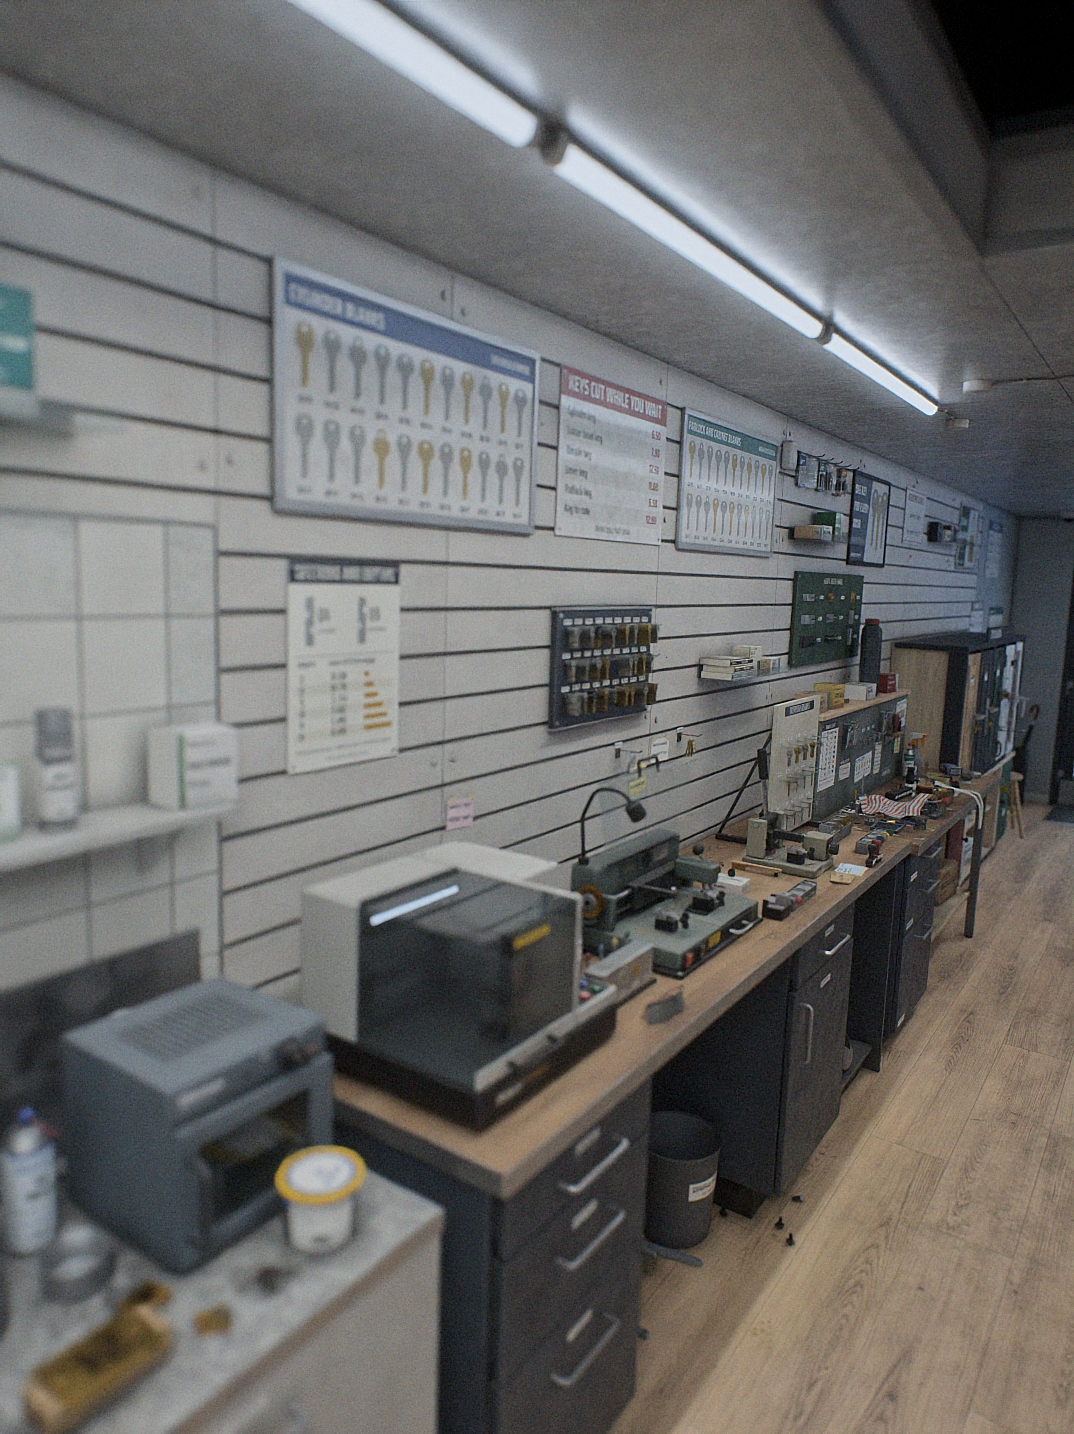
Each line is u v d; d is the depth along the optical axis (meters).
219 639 1.663
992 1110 3.408
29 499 1.374
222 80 1.284
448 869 1.877
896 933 3.714
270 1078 1.371
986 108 5.067
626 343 2.642
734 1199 2.805
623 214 1.709
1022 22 4.292
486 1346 1.562
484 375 2.165
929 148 1.505
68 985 1.496
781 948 2.440
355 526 1.900
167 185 1.497
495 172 1.548
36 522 1.386
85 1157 1.362
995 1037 3.967
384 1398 1.358
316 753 1.873
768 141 1.408
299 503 1.762
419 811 2.152
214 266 1.581
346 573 1.888
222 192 1.578
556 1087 1.737
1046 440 4.078
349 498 1.869
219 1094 1.298
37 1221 1.301
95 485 1.452
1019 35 4.393
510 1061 1.621
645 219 1.619
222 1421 1.112
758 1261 2.610
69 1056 1.360
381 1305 1.331
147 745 1.572
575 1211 1.718
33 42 1.205
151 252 1.487
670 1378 2.217
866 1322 2.406
